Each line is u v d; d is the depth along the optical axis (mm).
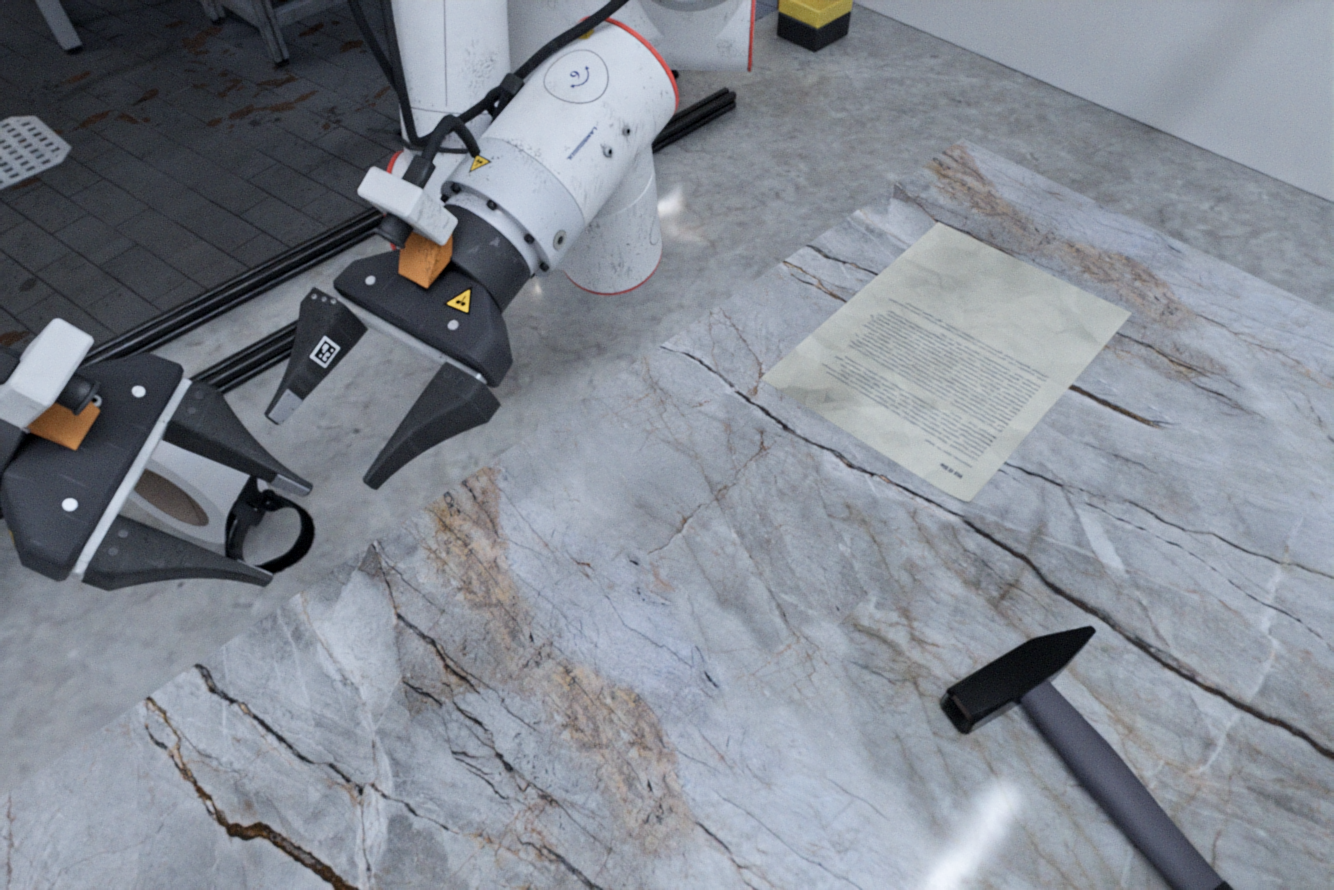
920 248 915
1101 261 898
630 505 724
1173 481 728
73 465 411
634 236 615
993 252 909
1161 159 1007
